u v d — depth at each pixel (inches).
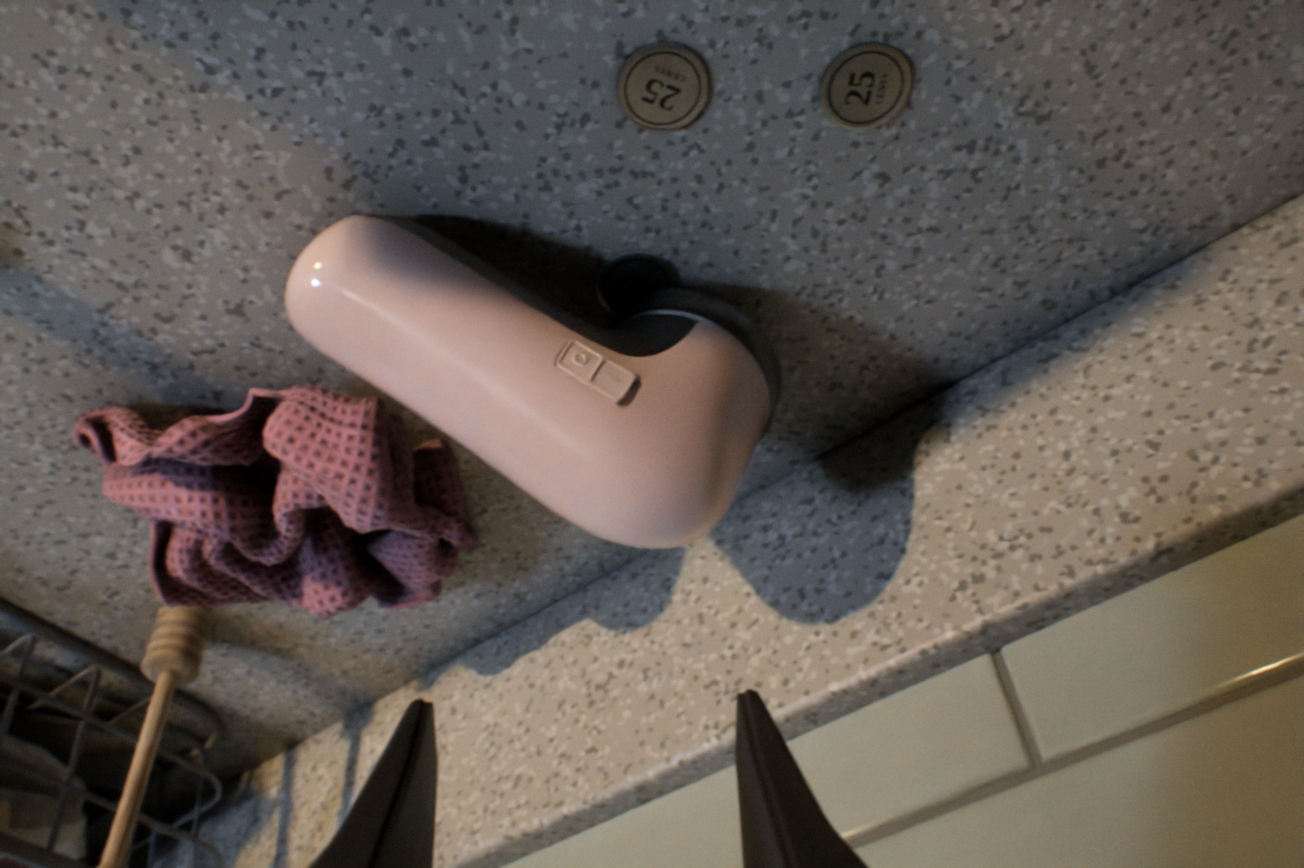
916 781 11.95
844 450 14.78
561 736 14.98
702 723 13.58
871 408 14.52
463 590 16.50
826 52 11.14
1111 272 13.26
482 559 16.05
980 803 11.37
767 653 13.58
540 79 11.13
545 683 15.81
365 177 11.74
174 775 19.41
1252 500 10.90
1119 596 11.73
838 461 14.73
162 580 14.51
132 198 11.73
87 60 10.69
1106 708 11.13
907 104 11.58
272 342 13.14
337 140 11.43
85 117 11.08
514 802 14.81
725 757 13.45
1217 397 11.77
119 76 10.82
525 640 16.65
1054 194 12.46
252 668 17.46
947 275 13.13
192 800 20.02
